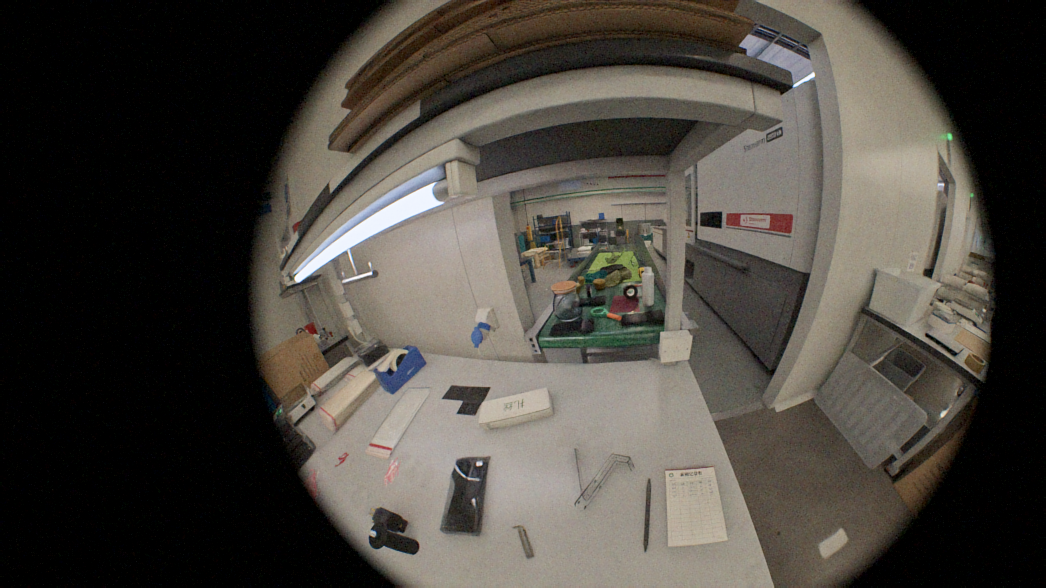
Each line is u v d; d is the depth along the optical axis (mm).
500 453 315
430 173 137
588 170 379
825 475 458
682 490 245
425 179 145
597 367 616
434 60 58
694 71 106
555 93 114
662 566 125
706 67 101
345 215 124
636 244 2301
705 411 419
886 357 594
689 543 153
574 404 473
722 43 82
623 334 623
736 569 95
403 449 238
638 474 292
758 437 821
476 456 294
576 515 213
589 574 116
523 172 372
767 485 552
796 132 666
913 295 357
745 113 123
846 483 356
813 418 796
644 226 8316
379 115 73
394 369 428
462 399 445
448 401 428
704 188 2060
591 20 69
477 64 81
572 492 255
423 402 399
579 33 80
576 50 90
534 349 630
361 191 119
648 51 91
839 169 445
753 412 991
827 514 283
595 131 242
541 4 50
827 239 593
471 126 118
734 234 1591
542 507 220
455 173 136
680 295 498
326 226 122
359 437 194
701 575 101
